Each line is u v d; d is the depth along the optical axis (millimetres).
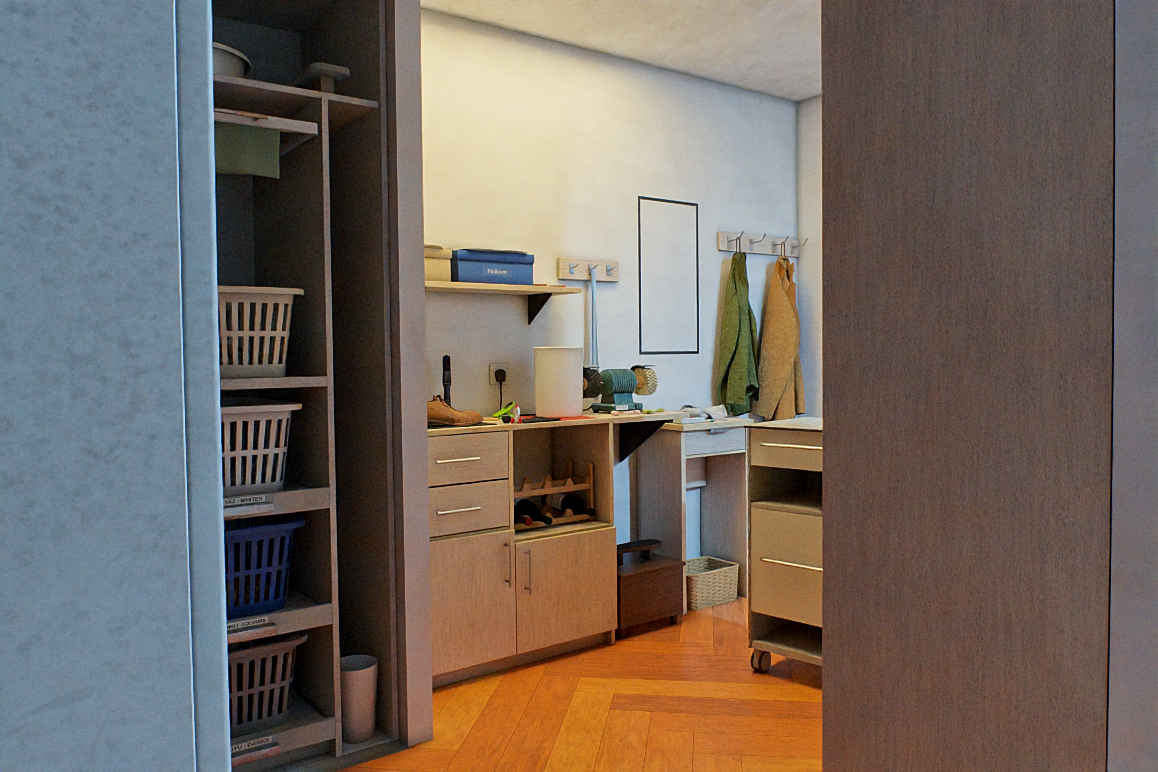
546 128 3596
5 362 269
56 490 278
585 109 3715
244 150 2279
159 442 296
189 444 307
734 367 4133
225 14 2782
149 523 294
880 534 1514
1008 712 1338
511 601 3044
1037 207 1280
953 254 1389
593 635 3332
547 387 3325
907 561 1472
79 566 282
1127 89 1175
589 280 3742
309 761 2399
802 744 2471
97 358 284
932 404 1427
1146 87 1157
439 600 2874
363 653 2682
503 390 3498
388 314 2487
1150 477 1168
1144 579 1177
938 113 1402
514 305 3521
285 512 2313
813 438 2834
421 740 2512
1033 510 1299
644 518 3892
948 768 1421
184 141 304
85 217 281
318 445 2453
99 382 284
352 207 2644
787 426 2919
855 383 1546
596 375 3502
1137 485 1181
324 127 2362
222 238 2826
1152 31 1148
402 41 2429
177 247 298
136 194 290
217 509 314
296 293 2332
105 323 285
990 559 1355
